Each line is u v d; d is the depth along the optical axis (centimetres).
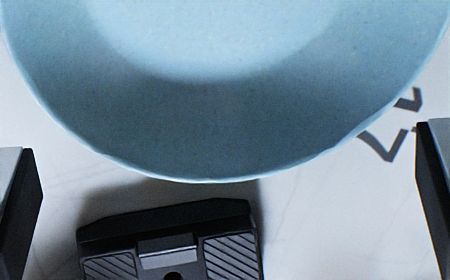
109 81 26.9
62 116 26.1
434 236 15.8
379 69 25.7
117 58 26.9
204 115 27.2
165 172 26.7
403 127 28.2
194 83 27.3
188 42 26.7
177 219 29.4
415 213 29.6
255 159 26.7
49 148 28.9
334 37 26.2
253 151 26.8
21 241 17.7
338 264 30.5
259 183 29.2
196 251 28.5
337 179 29.1
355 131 25.9
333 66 26.3
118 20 26.5
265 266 30.7
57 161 29.1
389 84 25.5
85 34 26.5
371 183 29.1
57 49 26.1
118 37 26.7
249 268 29.1
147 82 27.2
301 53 26.7
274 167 26.5
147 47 26.8
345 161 28.8
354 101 26.0
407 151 28.5
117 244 29.2
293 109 26.8
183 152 27.0
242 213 29.1
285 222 29.9
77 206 29.8
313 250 30.3
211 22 26.4
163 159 26.9
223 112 27.2
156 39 26.7
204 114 27.2
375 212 29.6
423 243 30.1
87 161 29.0
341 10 26.0
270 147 26.7
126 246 29.0
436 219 15.5
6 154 18.8
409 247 30.2
